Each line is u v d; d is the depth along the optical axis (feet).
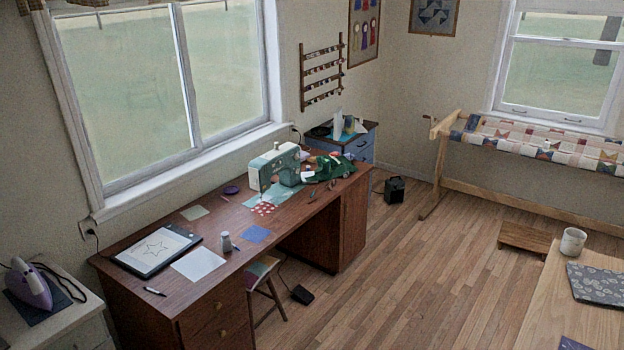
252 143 9.078
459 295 9.260
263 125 9.745
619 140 10.199
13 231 5.773
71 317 5.006
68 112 5.885
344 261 9.711
